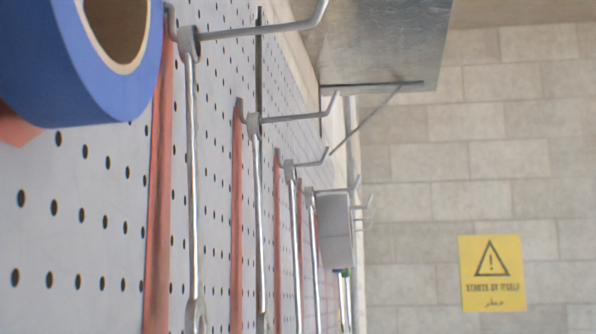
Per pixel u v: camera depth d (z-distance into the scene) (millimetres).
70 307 287
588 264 3659
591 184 3749
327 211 1162
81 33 211
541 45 3953
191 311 373
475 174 3832
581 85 3876
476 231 3763
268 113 791
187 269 453
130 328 351
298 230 991
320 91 1655
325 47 1409
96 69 220
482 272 3708
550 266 3679
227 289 558
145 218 380
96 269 314
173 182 432
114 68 235
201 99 506
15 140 249
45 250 269
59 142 284
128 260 353
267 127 780
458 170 3848
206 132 516
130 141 363
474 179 3827
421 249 3775
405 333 3687
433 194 3834
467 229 3771
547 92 3888
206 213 505
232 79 612
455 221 3787
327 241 1147
